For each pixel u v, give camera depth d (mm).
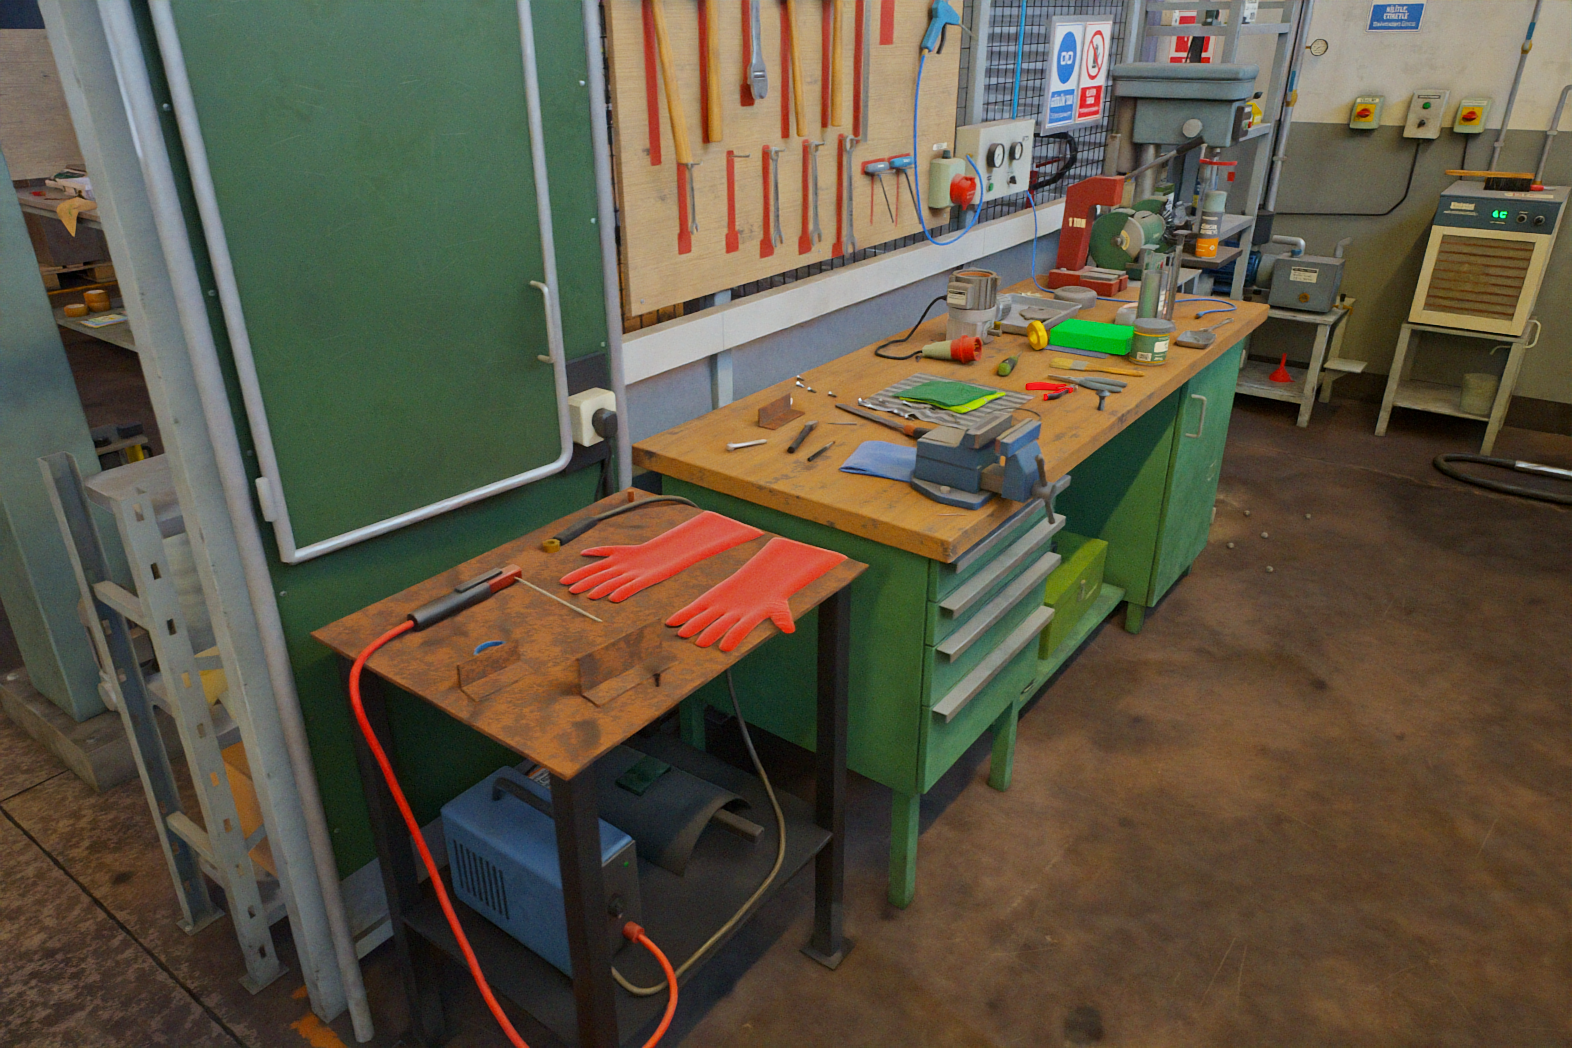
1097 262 3435
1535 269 4049
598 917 1411
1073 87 3447
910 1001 1968
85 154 1326
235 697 1661
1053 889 2217
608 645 1407
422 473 1638
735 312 2285
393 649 1507
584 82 1759
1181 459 2904
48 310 2286
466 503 1705
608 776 1959
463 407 1658
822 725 1843
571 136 1765
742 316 2308
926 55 2684
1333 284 4441
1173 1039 1898
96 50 1276
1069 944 2087
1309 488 4076
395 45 1426
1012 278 3512
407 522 1634
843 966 2040
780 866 1840
